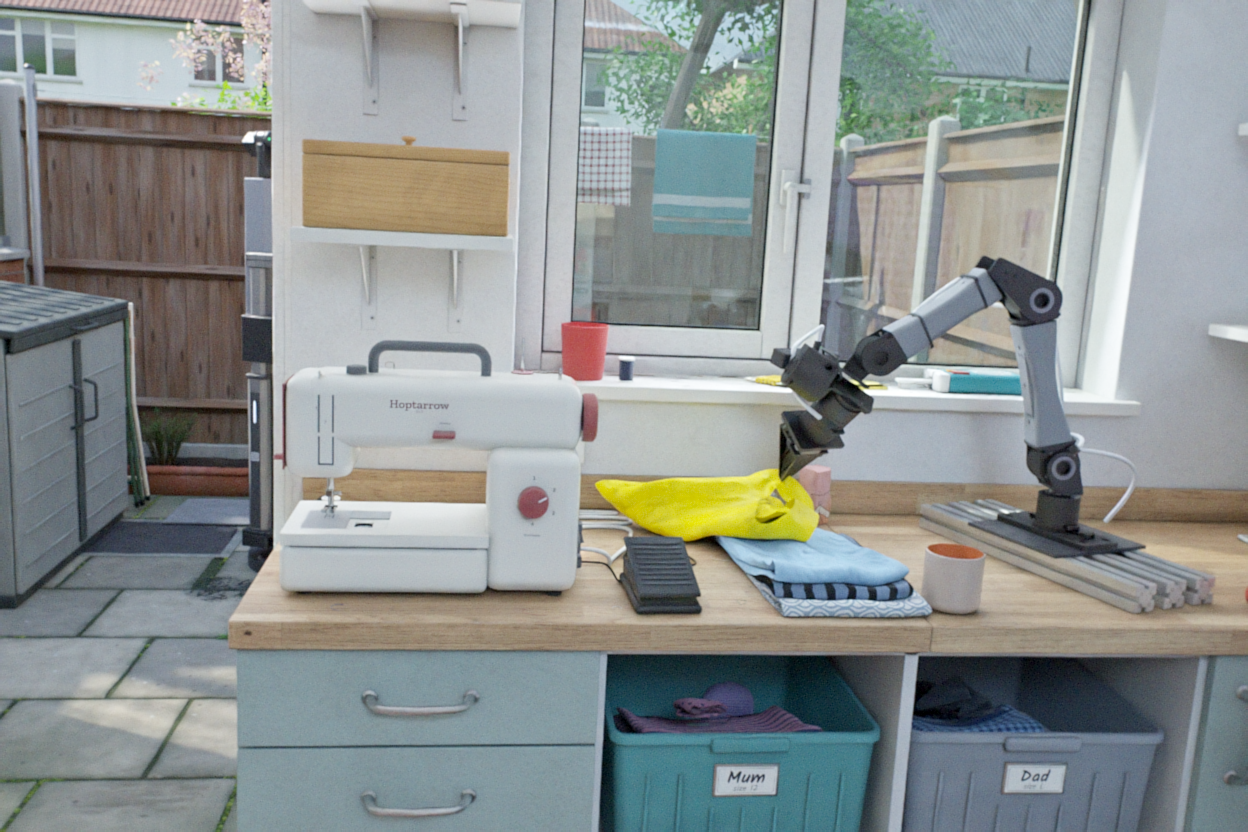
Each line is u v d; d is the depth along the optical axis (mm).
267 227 4217
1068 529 1791
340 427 1491
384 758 1474
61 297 4540
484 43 1863
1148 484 2145
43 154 5446
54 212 5493
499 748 1490
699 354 2155
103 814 2627
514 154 1901
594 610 1502
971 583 1548
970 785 1631
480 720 1480
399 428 1501
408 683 1459
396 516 1583
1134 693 1763
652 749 1563
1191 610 1634
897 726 1577
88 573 4233
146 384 5690
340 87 1850
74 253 5536
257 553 4411
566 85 2037
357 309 1918
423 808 1450
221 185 5561
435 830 1501
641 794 1577
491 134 1891
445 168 1679
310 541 1484
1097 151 2159
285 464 1514
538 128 2033
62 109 5418
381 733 1468
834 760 1602
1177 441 2136
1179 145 2030
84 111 5430
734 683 2007
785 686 2040
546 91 2023
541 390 1518
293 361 1922
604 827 1735
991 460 2100
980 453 2095
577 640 1459
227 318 5682
